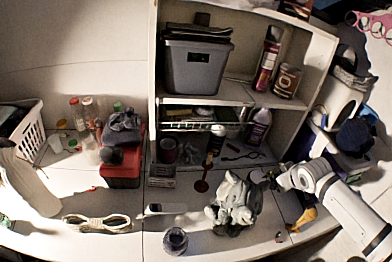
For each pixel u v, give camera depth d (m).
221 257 0.461
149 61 0.422
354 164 0.437
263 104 0.555
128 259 0.425
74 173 0.626
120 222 0.514
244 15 0.573
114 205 0.558
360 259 0.417
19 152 0.497
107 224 0.499
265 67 0.538
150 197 0.606
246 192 0.416
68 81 0.653
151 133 0.574
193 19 0.571
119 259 0.419
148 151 0.777
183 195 0.629
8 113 0.519
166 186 0.636
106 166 0.528
